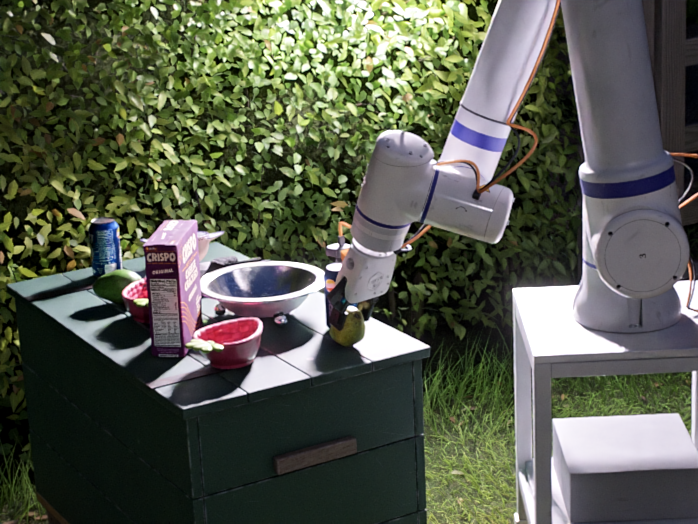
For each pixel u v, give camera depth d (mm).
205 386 2811
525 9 2796
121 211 3842
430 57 4210
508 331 4654
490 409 4106
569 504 3000
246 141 3988
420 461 3015
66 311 3238
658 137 2721
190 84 3949
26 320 3389
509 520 3525
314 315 3146
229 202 3984
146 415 2893
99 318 3187
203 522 2800
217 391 2786
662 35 4374
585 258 2981
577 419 3218
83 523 3315
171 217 4050
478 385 4215
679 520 3001
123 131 3979
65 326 3152
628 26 2645
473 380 4202
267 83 4102
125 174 4001
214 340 2938
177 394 2781
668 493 2991
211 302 3251
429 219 2777
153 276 2911
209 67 3942
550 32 2805
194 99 4093
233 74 4138
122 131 3977
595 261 2738
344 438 2902
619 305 2932
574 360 2853
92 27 3855
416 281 4532
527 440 3271
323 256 4161
